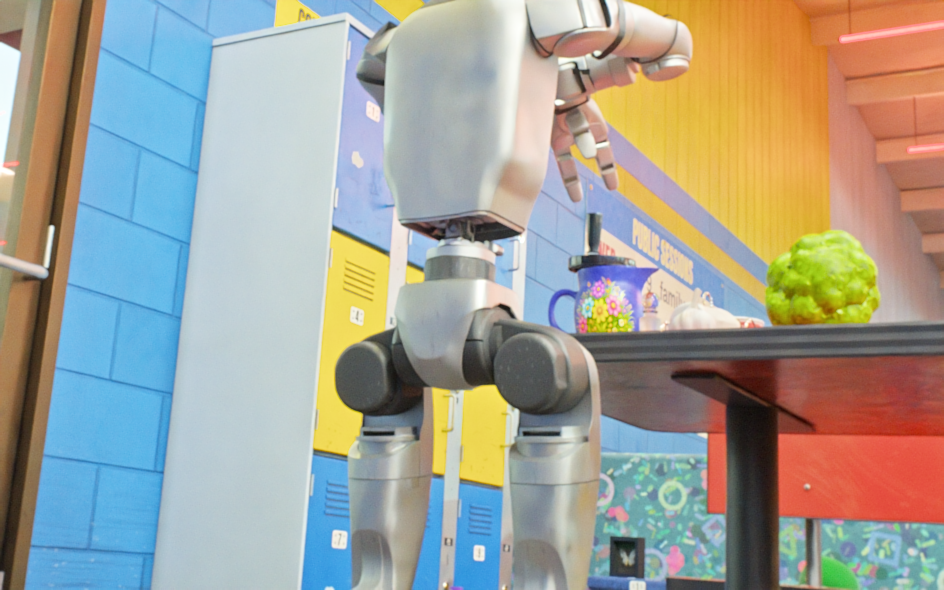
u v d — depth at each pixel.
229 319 3.202
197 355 3.228
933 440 2.348
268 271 3.173
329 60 3.245
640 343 1.543
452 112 1.494
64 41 3.051
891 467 2.375
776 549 1.745
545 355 1.367
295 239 3.153
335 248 3.124
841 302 1.494
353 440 3.131
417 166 1.510
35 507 2.814
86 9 3.102
